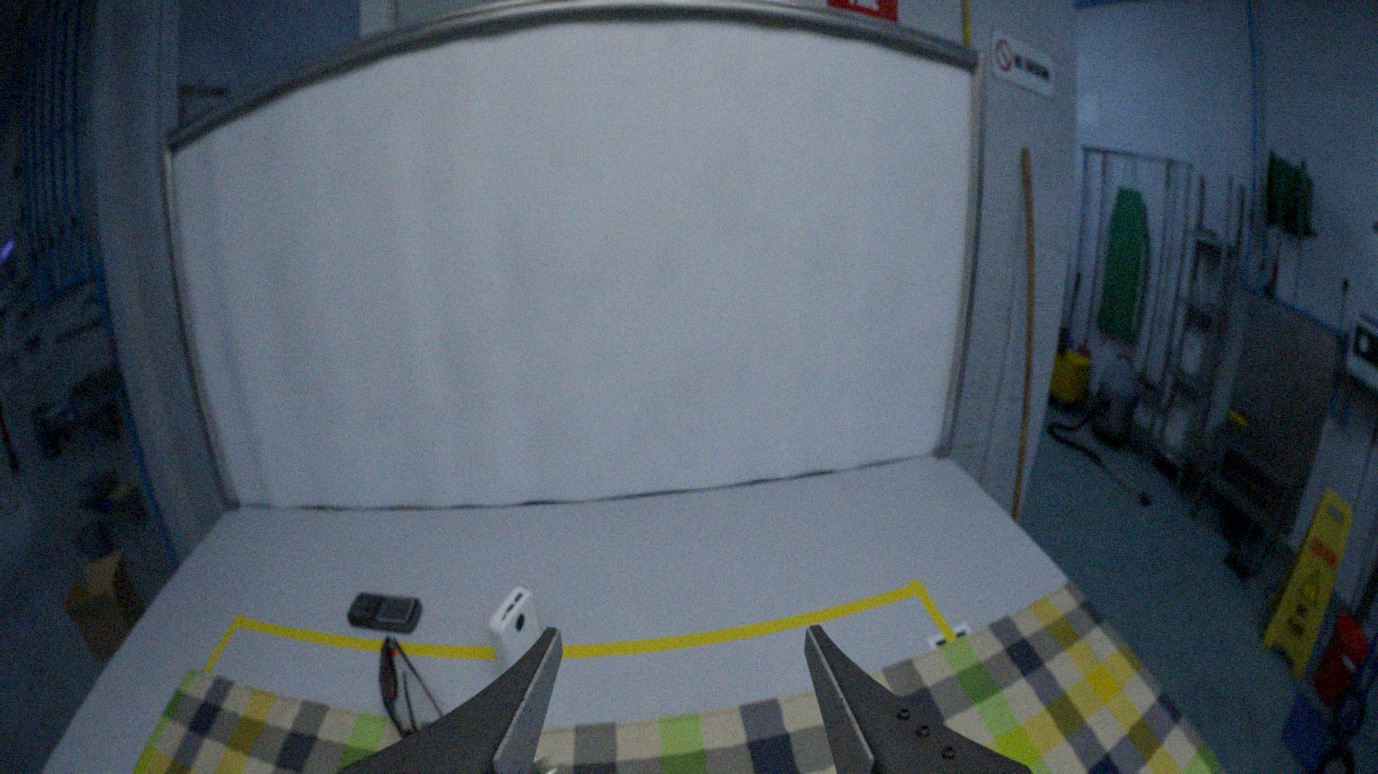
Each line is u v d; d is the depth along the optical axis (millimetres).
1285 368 879
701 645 556
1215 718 599
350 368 709
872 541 698
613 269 724
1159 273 1857
